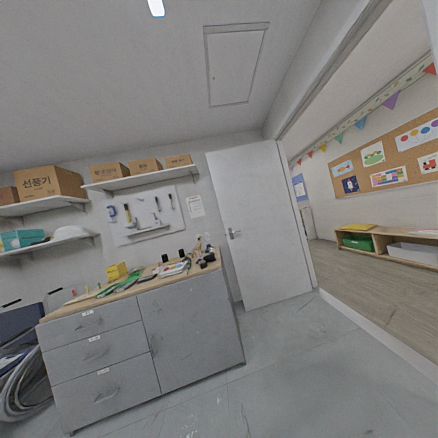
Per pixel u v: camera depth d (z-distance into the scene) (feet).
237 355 2.523
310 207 8.976
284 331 3.089
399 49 3.132
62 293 3.933
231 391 2.270
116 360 2.263
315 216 8.730
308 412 1.844
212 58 2.380
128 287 2.570
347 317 3.041
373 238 4.927
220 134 4.596
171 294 2.398
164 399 2.394
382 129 4.589
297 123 5.119
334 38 1.965
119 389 2.259
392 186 4.681
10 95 2.191
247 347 2.939
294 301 3.924
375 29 2.586
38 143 3.185
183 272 2.713
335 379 2.097
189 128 3.945
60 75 2.105
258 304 4.005
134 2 1.626
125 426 2.171
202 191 4.514
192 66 2.430
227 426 1.902
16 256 3.564
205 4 1.776
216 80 2.774
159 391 2.338
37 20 1.582
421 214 4.202
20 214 3.706
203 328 2.455
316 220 8.732
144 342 2.324
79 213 4.035
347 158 5.898
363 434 1.581
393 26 2.613
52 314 2.271
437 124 3.514
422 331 2.428
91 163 4.106
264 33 2.216
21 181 3.222
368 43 2.815
